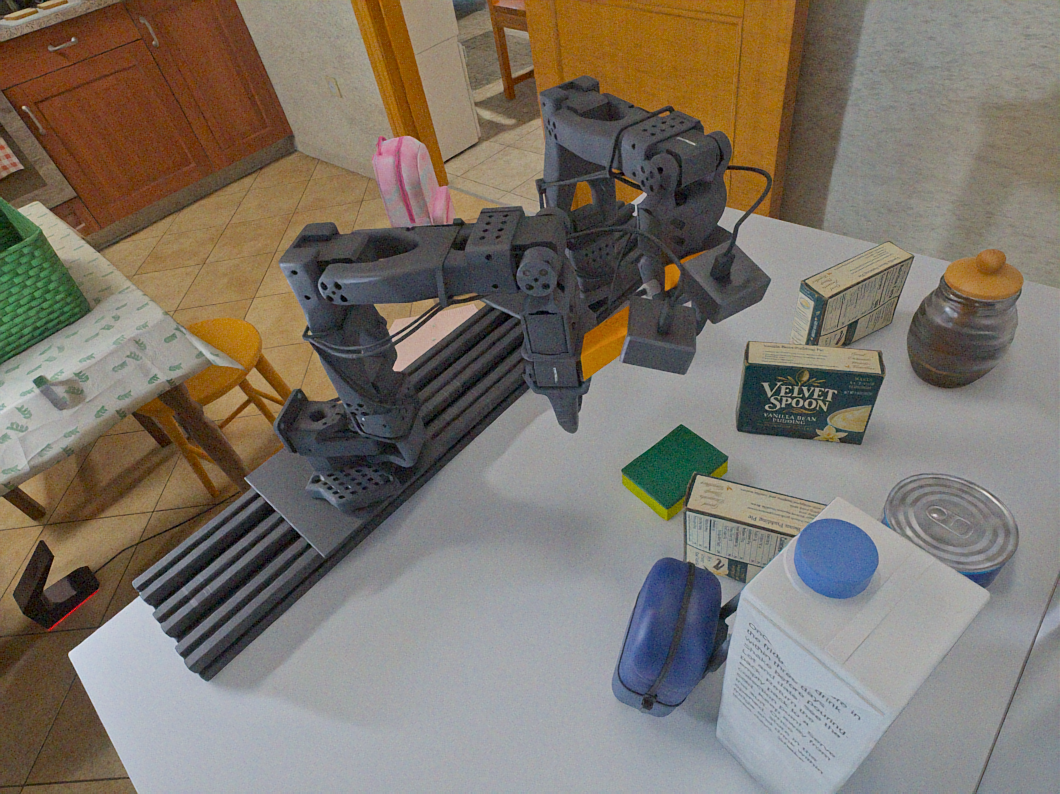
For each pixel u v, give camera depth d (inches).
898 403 23.30
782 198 61.98
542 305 14.84
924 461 21.41
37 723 53.22
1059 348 23.82
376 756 17.78
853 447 22.29
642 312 15.10
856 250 30.02
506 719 17.89
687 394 25.40
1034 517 19.39
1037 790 11.43
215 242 111.09
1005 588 18.07
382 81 96.51
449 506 23.49
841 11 48.67
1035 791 11.49
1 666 57.74
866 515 11.14
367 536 23.07
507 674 18.77
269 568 21.47
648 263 18.94
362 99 104.78
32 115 99.10
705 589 14.70
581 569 20.77
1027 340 24.36
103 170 110.27
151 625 22.07
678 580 14.82
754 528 17.07
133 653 21.41
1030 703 14.50
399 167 81.57
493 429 25.87
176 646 19.98
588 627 19.35
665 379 26.19
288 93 122.18
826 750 11.31
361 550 22.78
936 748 15.68
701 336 27.65
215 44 114.60
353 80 103.14
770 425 22.82
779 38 45.56
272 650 20.61
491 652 19.32
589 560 20.95
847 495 21.01
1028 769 12.42
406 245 16.41
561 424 18.50
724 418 24.21
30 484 74.58
